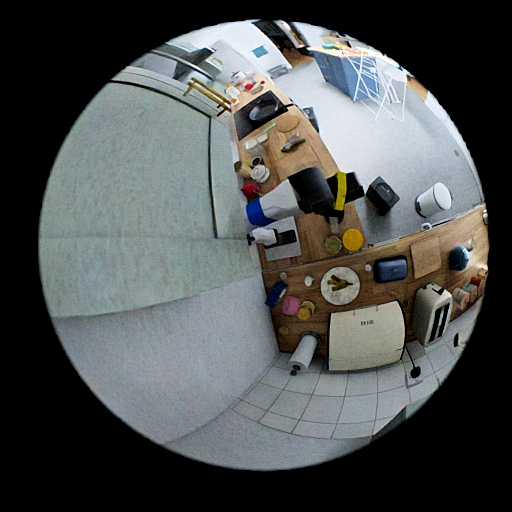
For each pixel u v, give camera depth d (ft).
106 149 0.173
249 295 2.242
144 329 0.794
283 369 1.843
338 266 1.911
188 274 0.454
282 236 2.333
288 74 4.592
